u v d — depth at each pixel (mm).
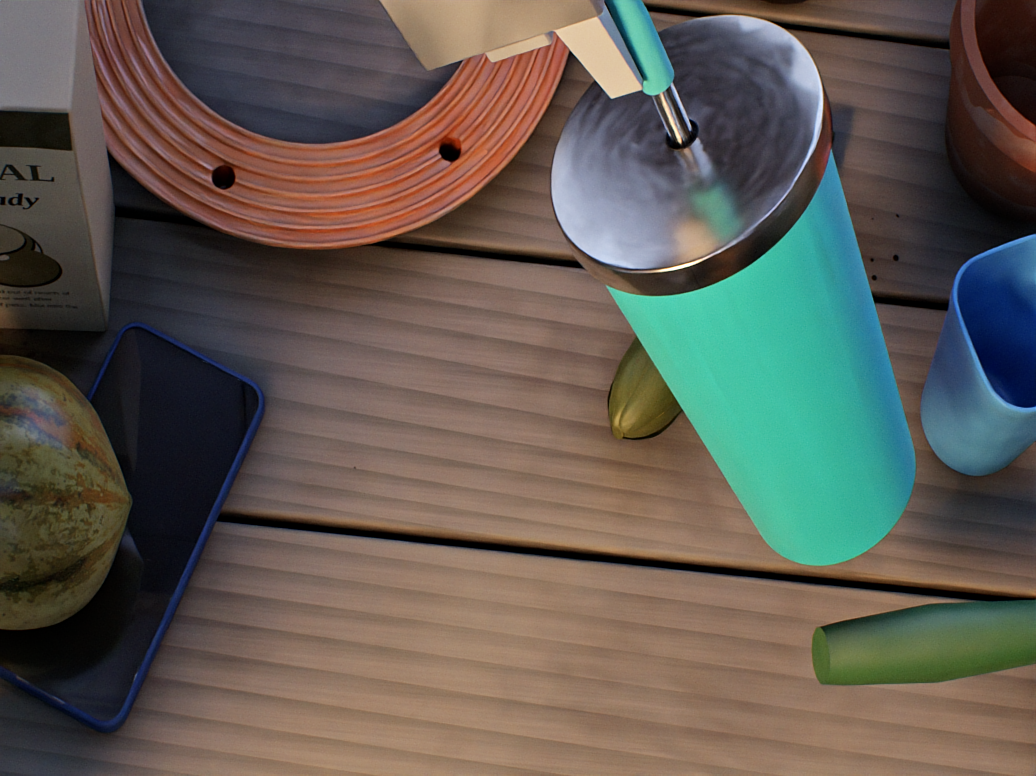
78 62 832
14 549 850
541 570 960
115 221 995
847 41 1062
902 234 1030
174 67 1023
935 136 1049
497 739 934
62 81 815
